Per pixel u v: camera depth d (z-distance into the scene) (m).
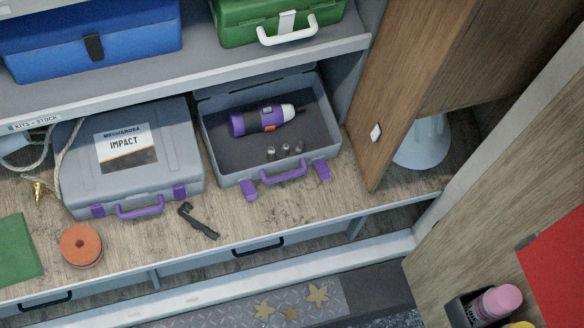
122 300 1.785
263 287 1.796
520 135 1.077
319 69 1.628
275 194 1.555
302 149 1.556
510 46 1.042
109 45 1.187
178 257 1.518
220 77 1.239
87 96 1.236
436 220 1.650
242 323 1.815
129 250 1.523
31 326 1.770
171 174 1.441
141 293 1.789
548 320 0.988
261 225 1.537
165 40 1.212
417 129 1.491
